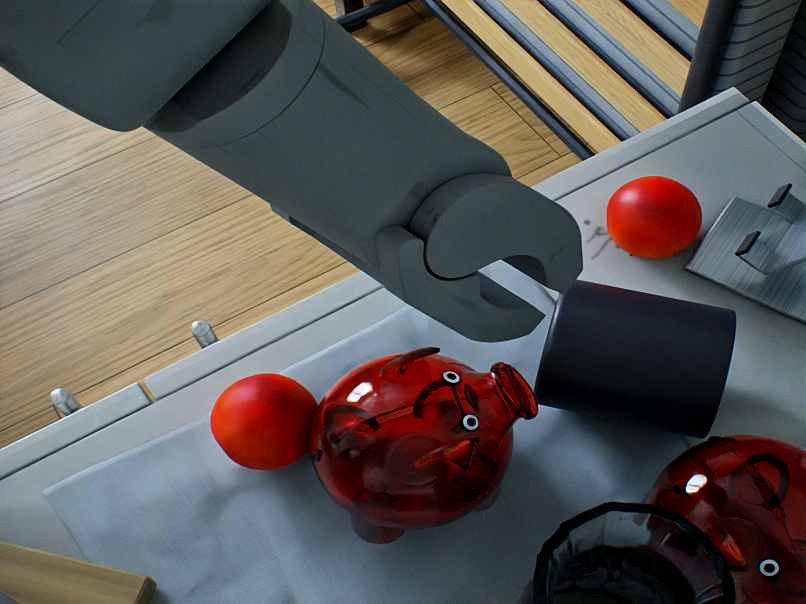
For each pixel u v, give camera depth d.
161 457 0.603
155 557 0.572
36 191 1.651
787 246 0.637
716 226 0.689
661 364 0.557
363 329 0.650
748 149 0.730
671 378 0.556
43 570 0.550
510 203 0.395
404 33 1.843
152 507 0.587
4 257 1.584
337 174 0.344
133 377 1.478
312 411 0.582
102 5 0.265
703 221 0.697
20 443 0.609
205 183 1.663
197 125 0.307
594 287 0.589
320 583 0.565
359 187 0.353
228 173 0.340
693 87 0.951
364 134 0.340
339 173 0.344
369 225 0.372
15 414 1.446
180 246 1.598
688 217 0.648
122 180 1.664
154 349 1.503
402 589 0.564
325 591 0.563
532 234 0.415
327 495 0.592
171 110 0.316
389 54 1.816
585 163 0.724
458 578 0.568
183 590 0.563
